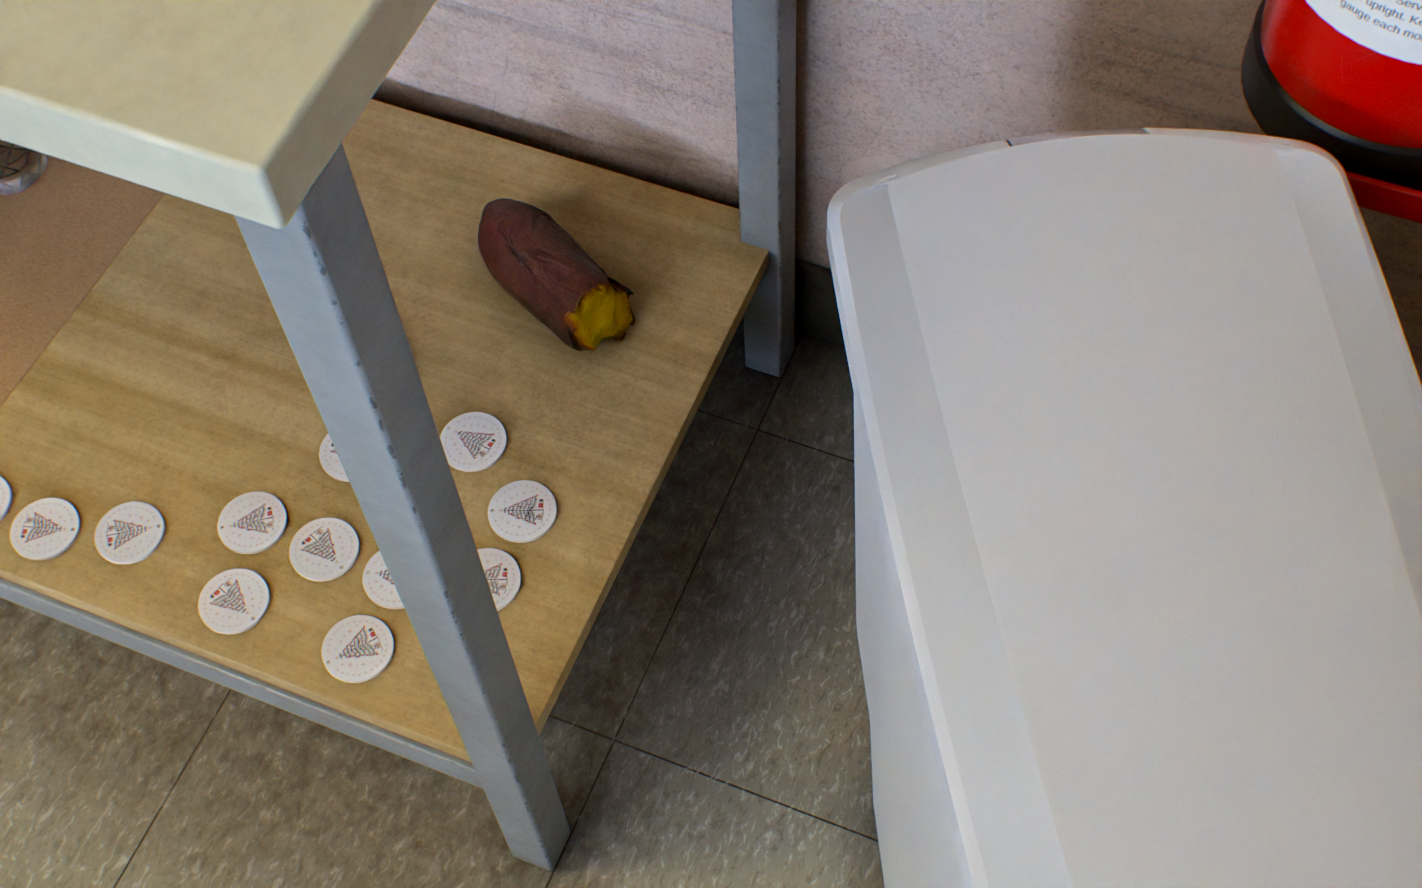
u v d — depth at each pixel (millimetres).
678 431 1295
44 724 1389
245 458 1297
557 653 1205
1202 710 683
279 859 1324
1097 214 830
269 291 694
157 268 1393
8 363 1349
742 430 1507
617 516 1259
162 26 593
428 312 1360
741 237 1380
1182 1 1089
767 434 1504
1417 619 707
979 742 691
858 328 812
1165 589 714
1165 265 811
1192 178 844
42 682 1408
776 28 1166
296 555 1249
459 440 1294
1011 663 703
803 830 1320
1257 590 712
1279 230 829
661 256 1380
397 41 618
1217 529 729
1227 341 786
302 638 1218
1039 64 1181
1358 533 729
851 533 1451
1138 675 693
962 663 711
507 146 1445
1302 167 854
